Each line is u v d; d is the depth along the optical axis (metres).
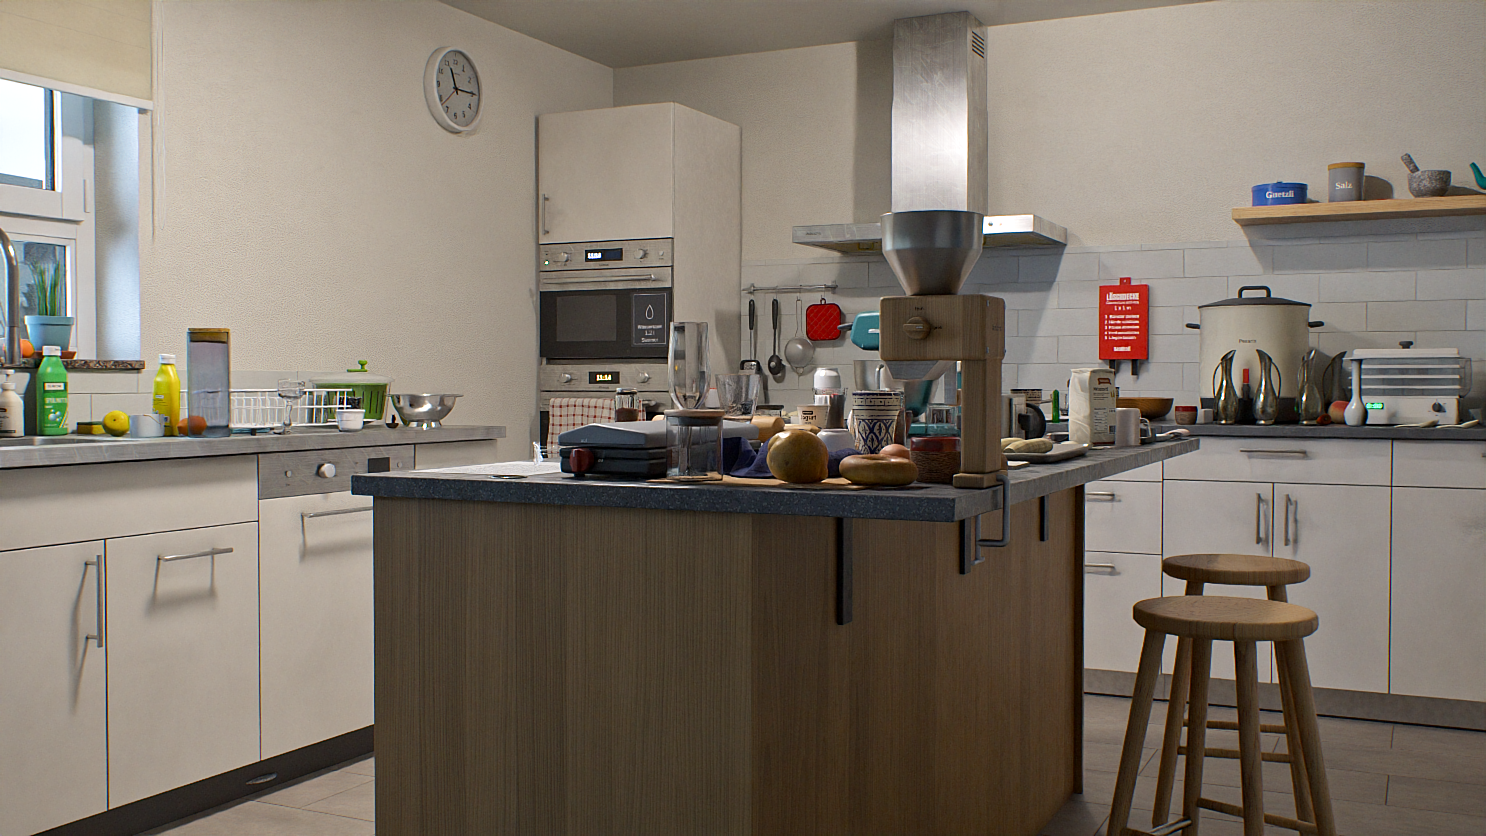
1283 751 3.987
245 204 4.199
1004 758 2.985
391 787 2.070
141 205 3.860
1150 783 3.668
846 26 5.351
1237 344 4.555
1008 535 1.838
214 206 4.092
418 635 2.042
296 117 4.384
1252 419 4.549
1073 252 5.223
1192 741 2.627
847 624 2.163
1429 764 3.853
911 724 2.439
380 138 4.736
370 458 3.850
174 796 3.347
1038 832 3.258
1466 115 4.655
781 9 5.108
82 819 3.118
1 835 2.863
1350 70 4.806
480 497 1.964
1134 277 5.128
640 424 2.063
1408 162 4.614
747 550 1.807
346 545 3.769
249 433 3.842
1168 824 2.614
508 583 1.971
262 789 3.601
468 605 2.002
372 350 4.712
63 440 3.429
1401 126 4.741
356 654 3.810
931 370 1.851
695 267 5.462
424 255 4.951
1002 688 2.964
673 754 1.861
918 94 5.201
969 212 1.821
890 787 2.346
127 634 3.136
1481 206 4.447
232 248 4.156
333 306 4.542
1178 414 4.514
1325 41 4.838
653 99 5.995
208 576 3.343
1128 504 4.574
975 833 2.797
